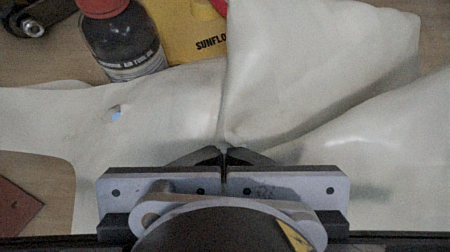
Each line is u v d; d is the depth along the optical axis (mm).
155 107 164
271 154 154
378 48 162
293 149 147
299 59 145
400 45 170
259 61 139
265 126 166
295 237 62
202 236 56
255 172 97
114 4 156
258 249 53
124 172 97
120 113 171
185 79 175
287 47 141
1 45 301
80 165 170
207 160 141
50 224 209
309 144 143
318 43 146
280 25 138
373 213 153
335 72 158
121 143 158
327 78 158
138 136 156
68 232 205
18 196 218
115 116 171
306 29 143
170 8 311
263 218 64
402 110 131
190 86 170
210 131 168
